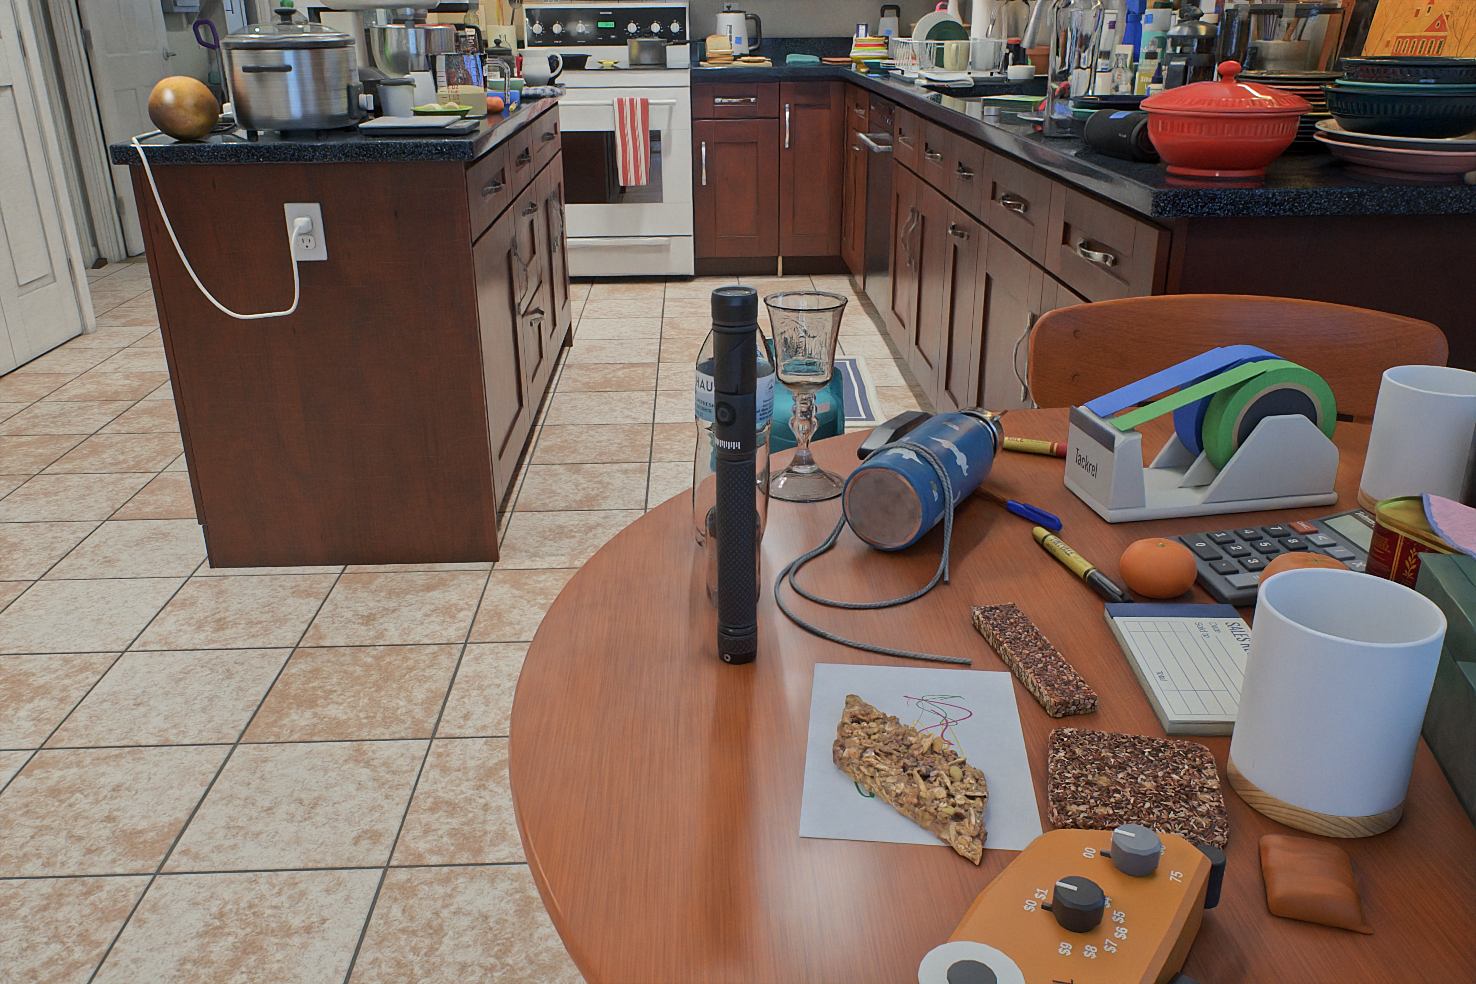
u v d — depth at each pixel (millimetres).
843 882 589
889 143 4052
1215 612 824
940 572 901
